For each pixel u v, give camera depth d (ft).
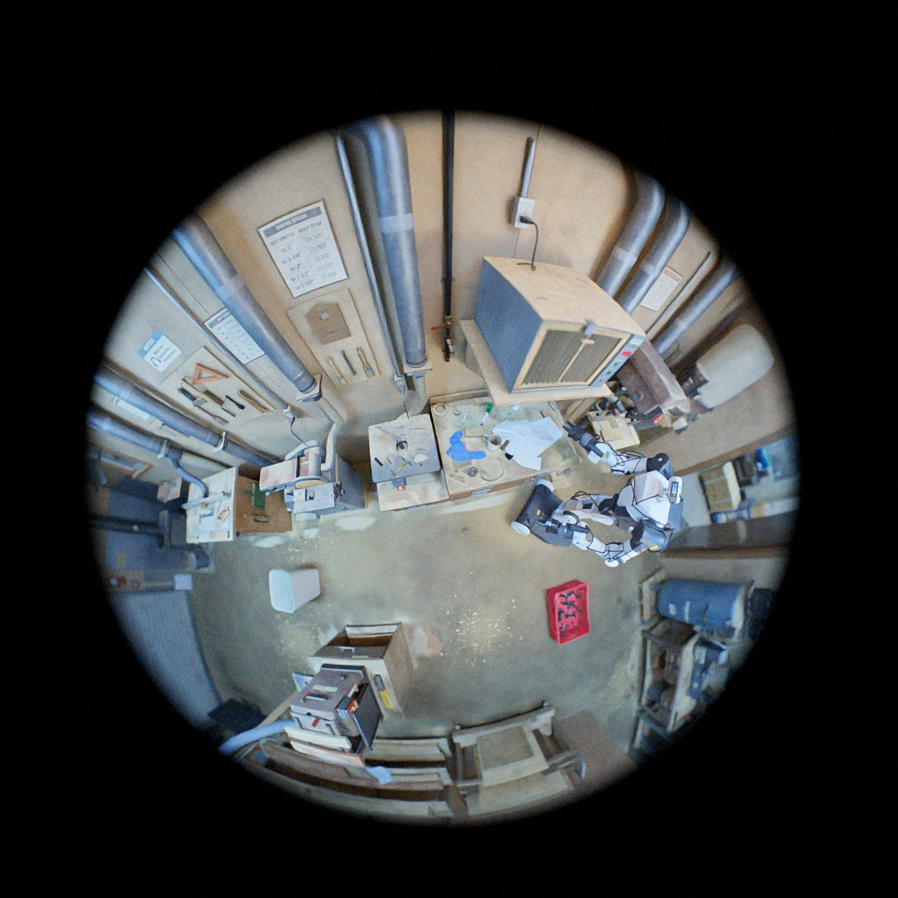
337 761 1.095
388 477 3.764
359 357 2.797
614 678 4.165
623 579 5.576
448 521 6.481
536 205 0.960
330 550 6.174
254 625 5.038
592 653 4.750
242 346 1.789
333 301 1.797
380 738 3.718
